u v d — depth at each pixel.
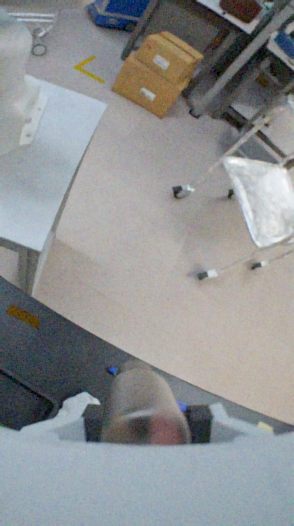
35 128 0.494
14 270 1.191
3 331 0.323
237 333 1.580
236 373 1.498
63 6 0.231
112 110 1.713
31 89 0.429
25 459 0.052
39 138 0.502
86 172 1.491
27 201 0.458
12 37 0.266
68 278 1.286
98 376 0.355
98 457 0.057
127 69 1.584
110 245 1.422
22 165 0.472
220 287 1.624
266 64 1.543
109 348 0.373
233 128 2.211
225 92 2.398
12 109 0.389
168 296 1.469
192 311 1.501
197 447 0.063
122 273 1.404
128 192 1.561
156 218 1.584
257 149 2.048
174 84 1.602
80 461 0.055
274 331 1.708
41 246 0.447
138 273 1.439
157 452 0.061
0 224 0.427
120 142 1.650
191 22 1.520
